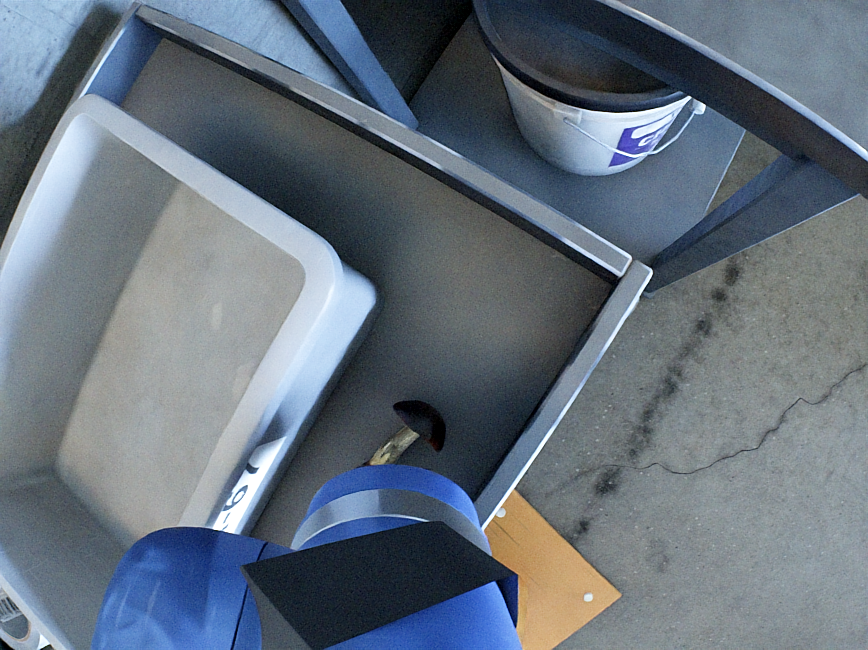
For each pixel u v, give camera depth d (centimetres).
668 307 109.6
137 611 11.0
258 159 35.5
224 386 34.9
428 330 33.5
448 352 33.3
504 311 32.9
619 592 108.4
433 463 33.2
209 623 11.1
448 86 96.7
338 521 17.7
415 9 84.4
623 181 92.0
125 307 36.3
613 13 24.5
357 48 65.7
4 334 27.0
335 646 11.4
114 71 35.0
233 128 35.9
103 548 34.2
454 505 20.1
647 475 109.1
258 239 34.9
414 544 16.0
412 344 33.6
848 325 103.4
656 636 107.2
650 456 109.1
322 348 27.6
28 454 33.6
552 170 93.7
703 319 108.4
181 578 11.8
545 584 110.0
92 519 36.1
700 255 63.4
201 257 35.5
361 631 11.7
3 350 27.5
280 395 22.7
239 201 22.6
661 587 107.6
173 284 35.7
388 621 12.3
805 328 105.0
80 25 35.2
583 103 57.5
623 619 108.5
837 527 102.0
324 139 34.9
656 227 91.0
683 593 106.8
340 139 34.7
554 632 109.3
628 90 57.1
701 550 106.7
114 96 36.6
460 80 96.5
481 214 33.3
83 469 36.7
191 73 36.7
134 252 35.4
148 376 35.9
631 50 27.1
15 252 25.2
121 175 30.4
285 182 35.1
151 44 36.7
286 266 34.5
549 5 27.0
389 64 88.4
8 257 24.9
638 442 109.6
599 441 110.7
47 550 29.8
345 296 26.6
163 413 35.6
